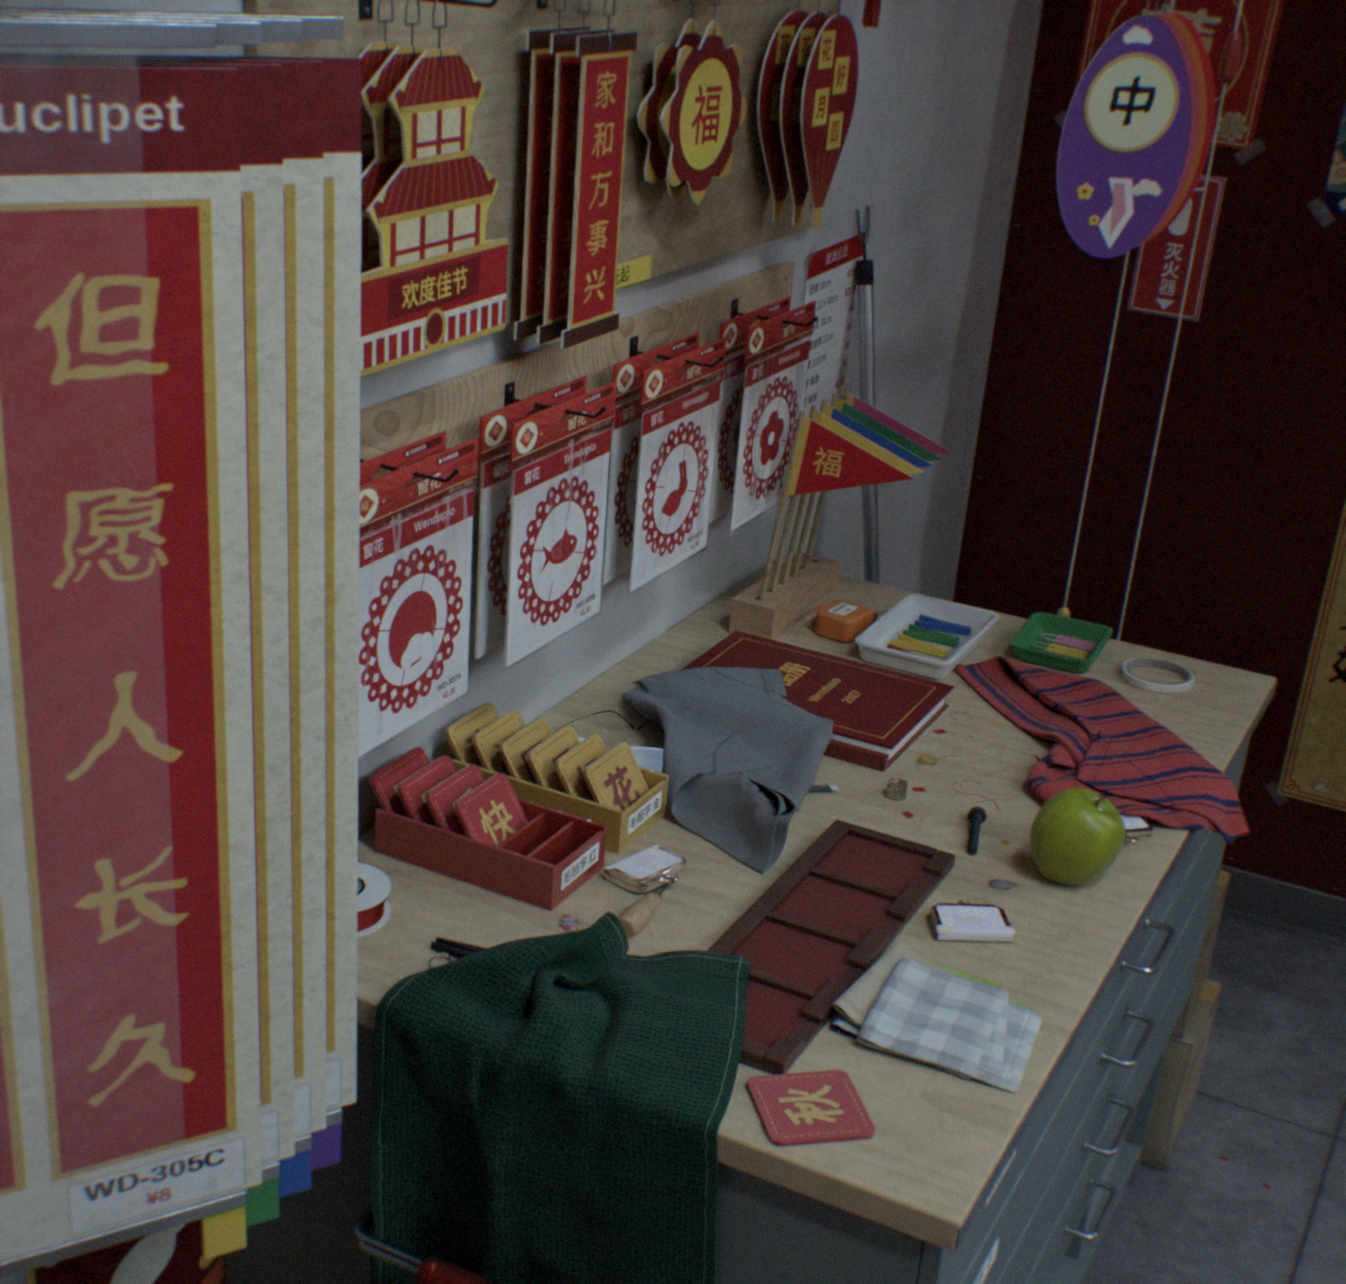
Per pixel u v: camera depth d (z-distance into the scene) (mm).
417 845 1778
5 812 1188
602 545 1975
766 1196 1457
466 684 1789
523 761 1889
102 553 1152
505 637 1909
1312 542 3177
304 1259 1754
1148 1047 2268
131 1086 1322
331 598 1319
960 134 2911
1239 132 3004
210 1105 1364
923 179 2813
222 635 1216
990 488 3416
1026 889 1826
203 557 1187
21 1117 1286
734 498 2265
